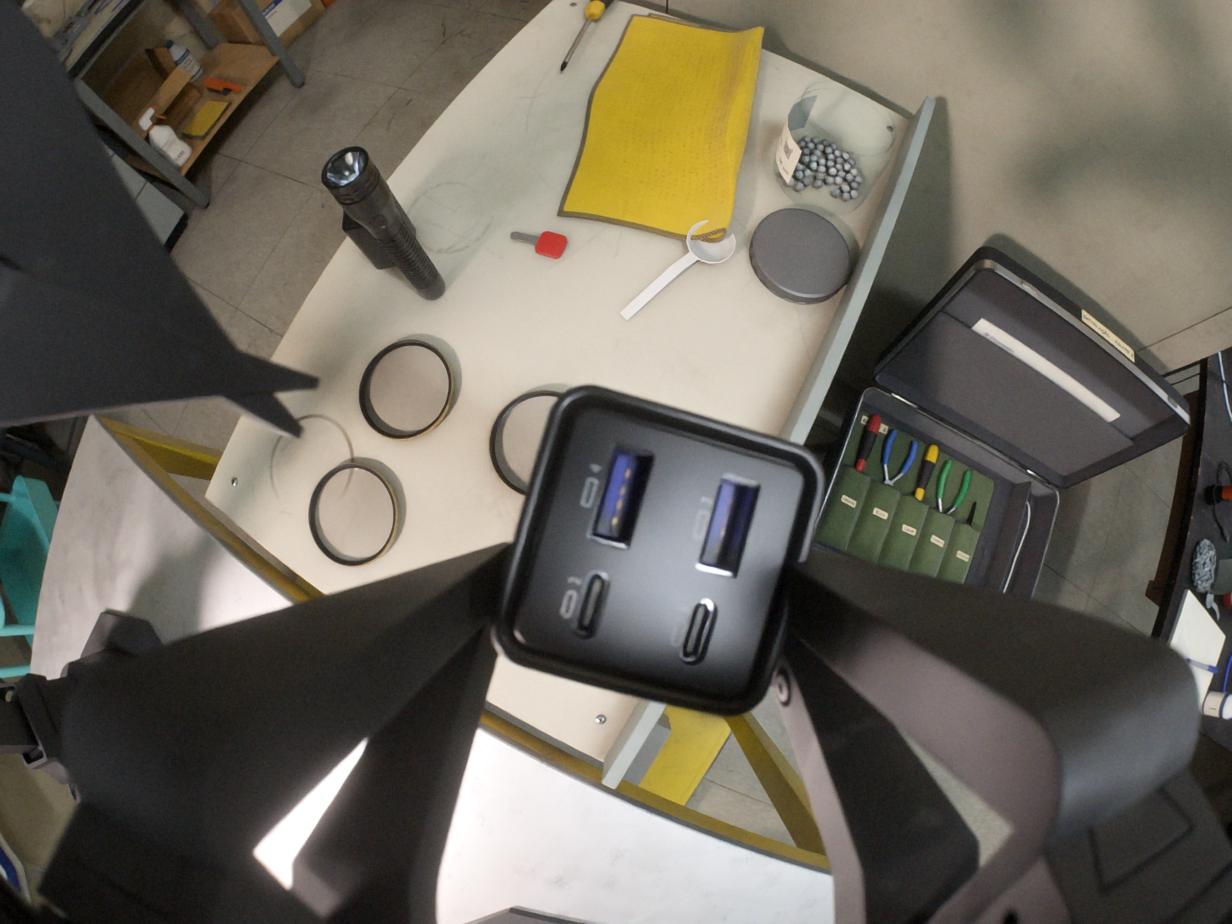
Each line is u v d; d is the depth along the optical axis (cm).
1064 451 76.8
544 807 40.6
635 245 47.6
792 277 45.5
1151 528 132.8
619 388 45.8
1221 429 61.8
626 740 37.4
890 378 85.2
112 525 44.0
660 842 40.0
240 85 136.7
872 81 52.5
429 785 6.2
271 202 151.0
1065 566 132.2
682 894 39.2
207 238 150.1
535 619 7.6
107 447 45.3
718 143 47.4
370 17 163.7
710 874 39.5
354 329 46.9
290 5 147.8
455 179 48.9
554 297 47.0
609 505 8.0
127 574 43.3
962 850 5.1
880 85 52.4
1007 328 64.3
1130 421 63.0
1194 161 29.5
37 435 131.7
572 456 7.8
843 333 41.2
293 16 153.6
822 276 45.5
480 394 45.9
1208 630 55.8
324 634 5.1
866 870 5.0
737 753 127.5
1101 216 46.9
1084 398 65.4
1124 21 23.4
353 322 47.0
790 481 7.9
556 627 7.6
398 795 6.1
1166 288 46.9
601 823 40.4
